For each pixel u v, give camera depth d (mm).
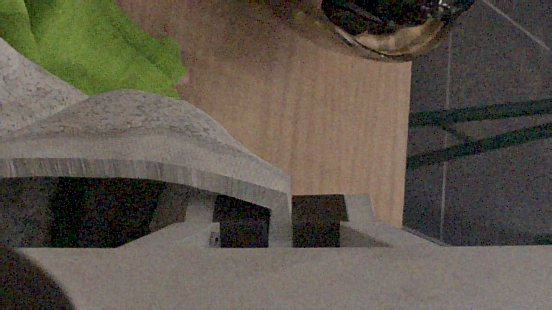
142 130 209
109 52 420
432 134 2261
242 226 192
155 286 145
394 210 564
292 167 506
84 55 406
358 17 444
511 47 2577
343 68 546
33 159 206
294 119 512
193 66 465
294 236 193
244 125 485
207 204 200
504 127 2500
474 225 2344
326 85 534
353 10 439
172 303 141
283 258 153
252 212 197
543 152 2635
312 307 139
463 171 2337
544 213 2600
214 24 478
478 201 2370
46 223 264
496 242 2408
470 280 146
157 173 200
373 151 557
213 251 157
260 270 150
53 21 366
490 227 2395
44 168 206
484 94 2448
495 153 2453
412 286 145
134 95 227
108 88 411
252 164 199
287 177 202
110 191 293
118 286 145
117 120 214
